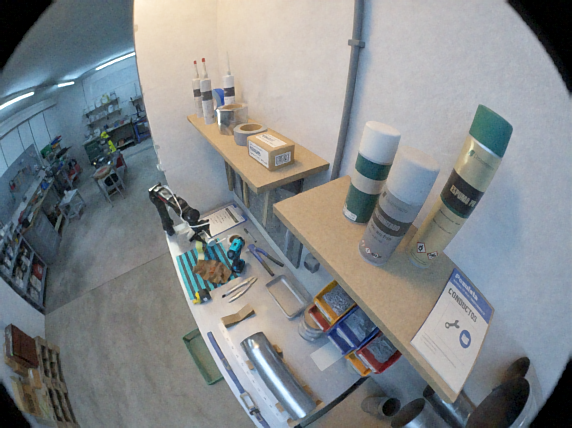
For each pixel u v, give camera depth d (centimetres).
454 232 23.8
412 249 31.9
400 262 32.6
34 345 60.8
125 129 476.3
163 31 55.8
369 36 25.7
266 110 70.9
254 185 47.1
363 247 32.4
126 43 176.3
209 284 109.0
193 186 134.2
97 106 349.4
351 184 35.5
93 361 117.2
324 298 61.3
